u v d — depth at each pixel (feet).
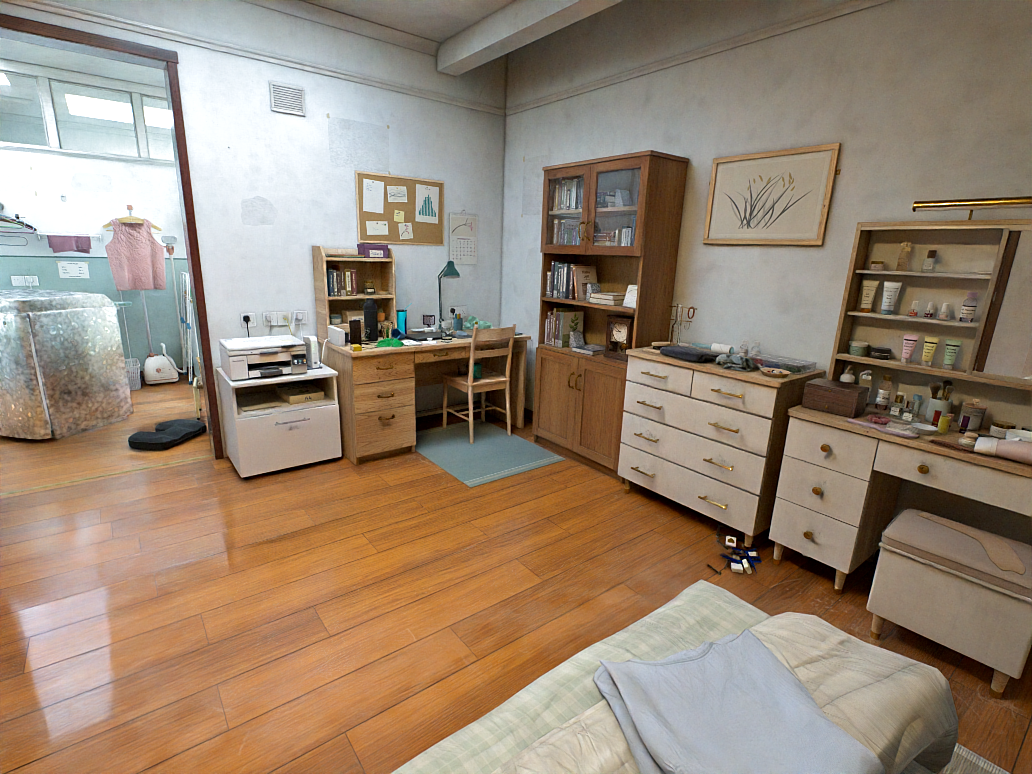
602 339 11.695
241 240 10.370
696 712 2.643
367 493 9.668
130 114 20.764
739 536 8.594
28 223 14.666
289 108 10.360
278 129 10.338
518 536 8.377
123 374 12.952
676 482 8.873
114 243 14.927
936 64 6.608
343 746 4.768
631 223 10.639
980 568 5.381
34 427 11.324
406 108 11.806
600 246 9.989
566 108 11.708
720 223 9.137
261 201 10.433
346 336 10.733
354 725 4.981
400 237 12.377
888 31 6.949
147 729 4.871
